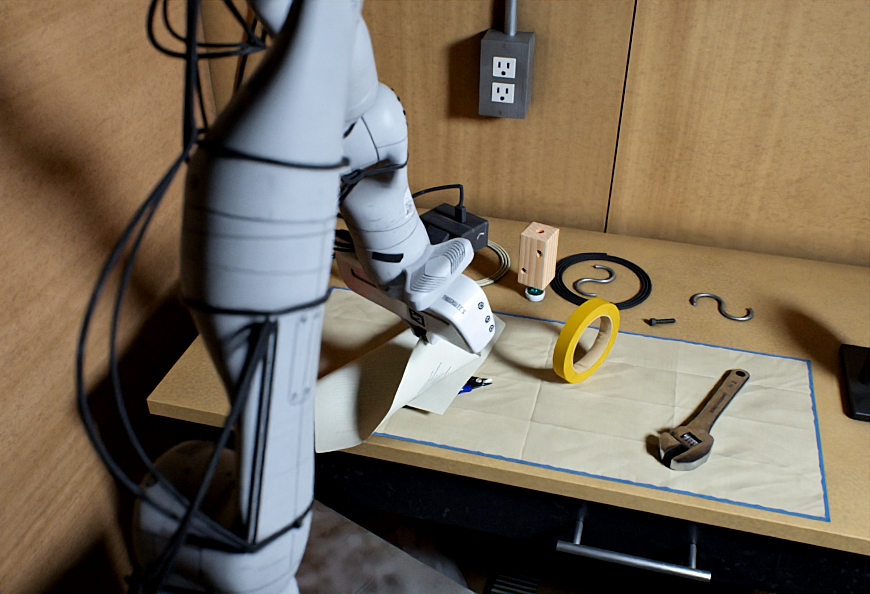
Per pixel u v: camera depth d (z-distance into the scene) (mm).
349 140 736
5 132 988
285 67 463
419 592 877
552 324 1175
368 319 1183
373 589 880
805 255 1330
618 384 1074
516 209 1415
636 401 1048
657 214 1355
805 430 1007
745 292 1241
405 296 834
